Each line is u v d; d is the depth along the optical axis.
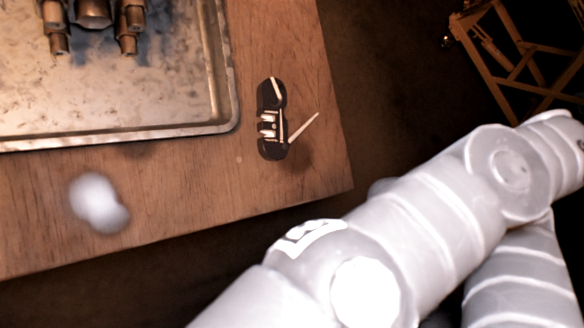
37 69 0.323
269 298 0.062
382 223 0.074
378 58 1.791
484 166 0.085
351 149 1.654
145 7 0.277
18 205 0.307
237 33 0.415
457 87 2.025
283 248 0.072
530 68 2.168
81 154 0.332
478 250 0.079
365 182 1.667
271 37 0.434
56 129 0.324
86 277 1.144
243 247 1.380
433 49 1.974
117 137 0.319
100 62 0.347
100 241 0.331
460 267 0.076
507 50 2.276
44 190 0.316
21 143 0.288
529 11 2.401
